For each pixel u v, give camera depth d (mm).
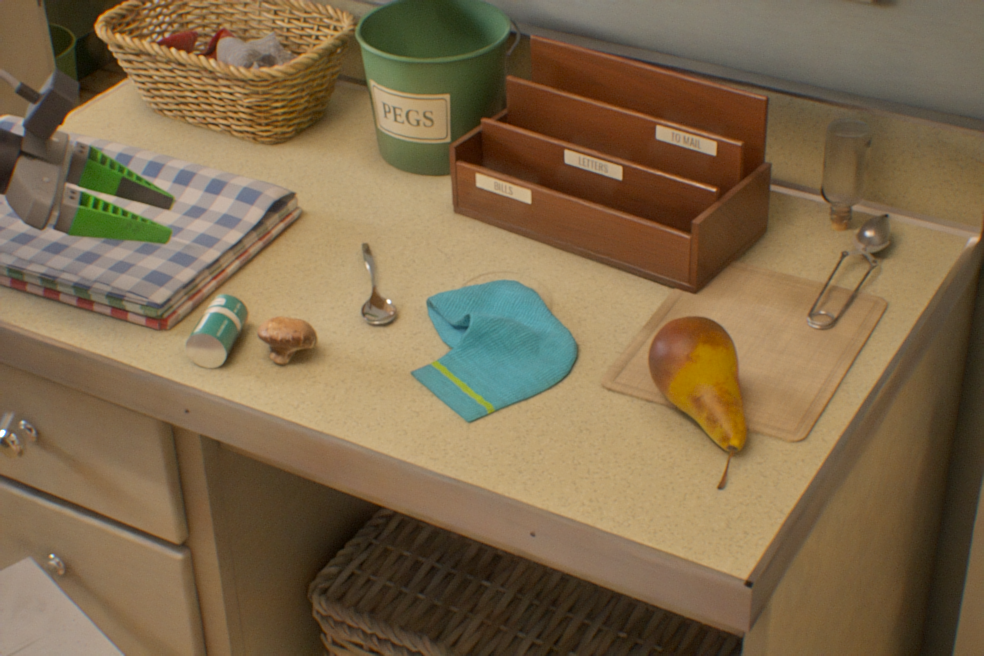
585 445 1303
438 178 1655
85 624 1224
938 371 1537
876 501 1451
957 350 1589
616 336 1424
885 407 1380
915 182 1550
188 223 1539
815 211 1586
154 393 1395
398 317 1455
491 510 1260
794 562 1256
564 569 1350
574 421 1328
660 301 1466
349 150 1707
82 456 1543
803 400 1339
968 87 1502
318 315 1460
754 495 1249
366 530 1711
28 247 1505
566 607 1616
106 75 3986
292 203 1580
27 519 1641
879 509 1470
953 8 1473
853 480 1355
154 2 1931
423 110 1611
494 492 1258
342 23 1746
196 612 1590
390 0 1760
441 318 1445
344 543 1747
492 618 1612
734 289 1474
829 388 1352
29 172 1354
